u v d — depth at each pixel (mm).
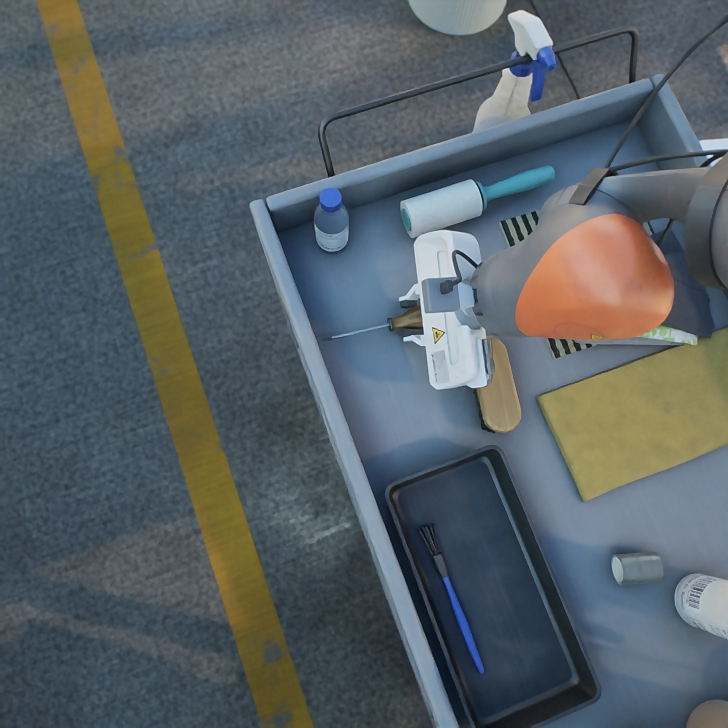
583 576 776
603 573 778
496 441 808
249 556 1460
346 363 821
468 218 847
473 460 796
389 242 862
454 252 647
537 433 813
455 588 762
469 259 700
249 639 1420
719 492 808
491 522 782
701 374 836
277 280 770
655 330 826
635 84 857
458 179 888
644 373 832
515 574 769
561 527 788
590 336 605
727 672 759
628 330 581
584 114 854
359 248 857
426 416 810
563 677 746
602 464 801
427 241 762
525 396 823
